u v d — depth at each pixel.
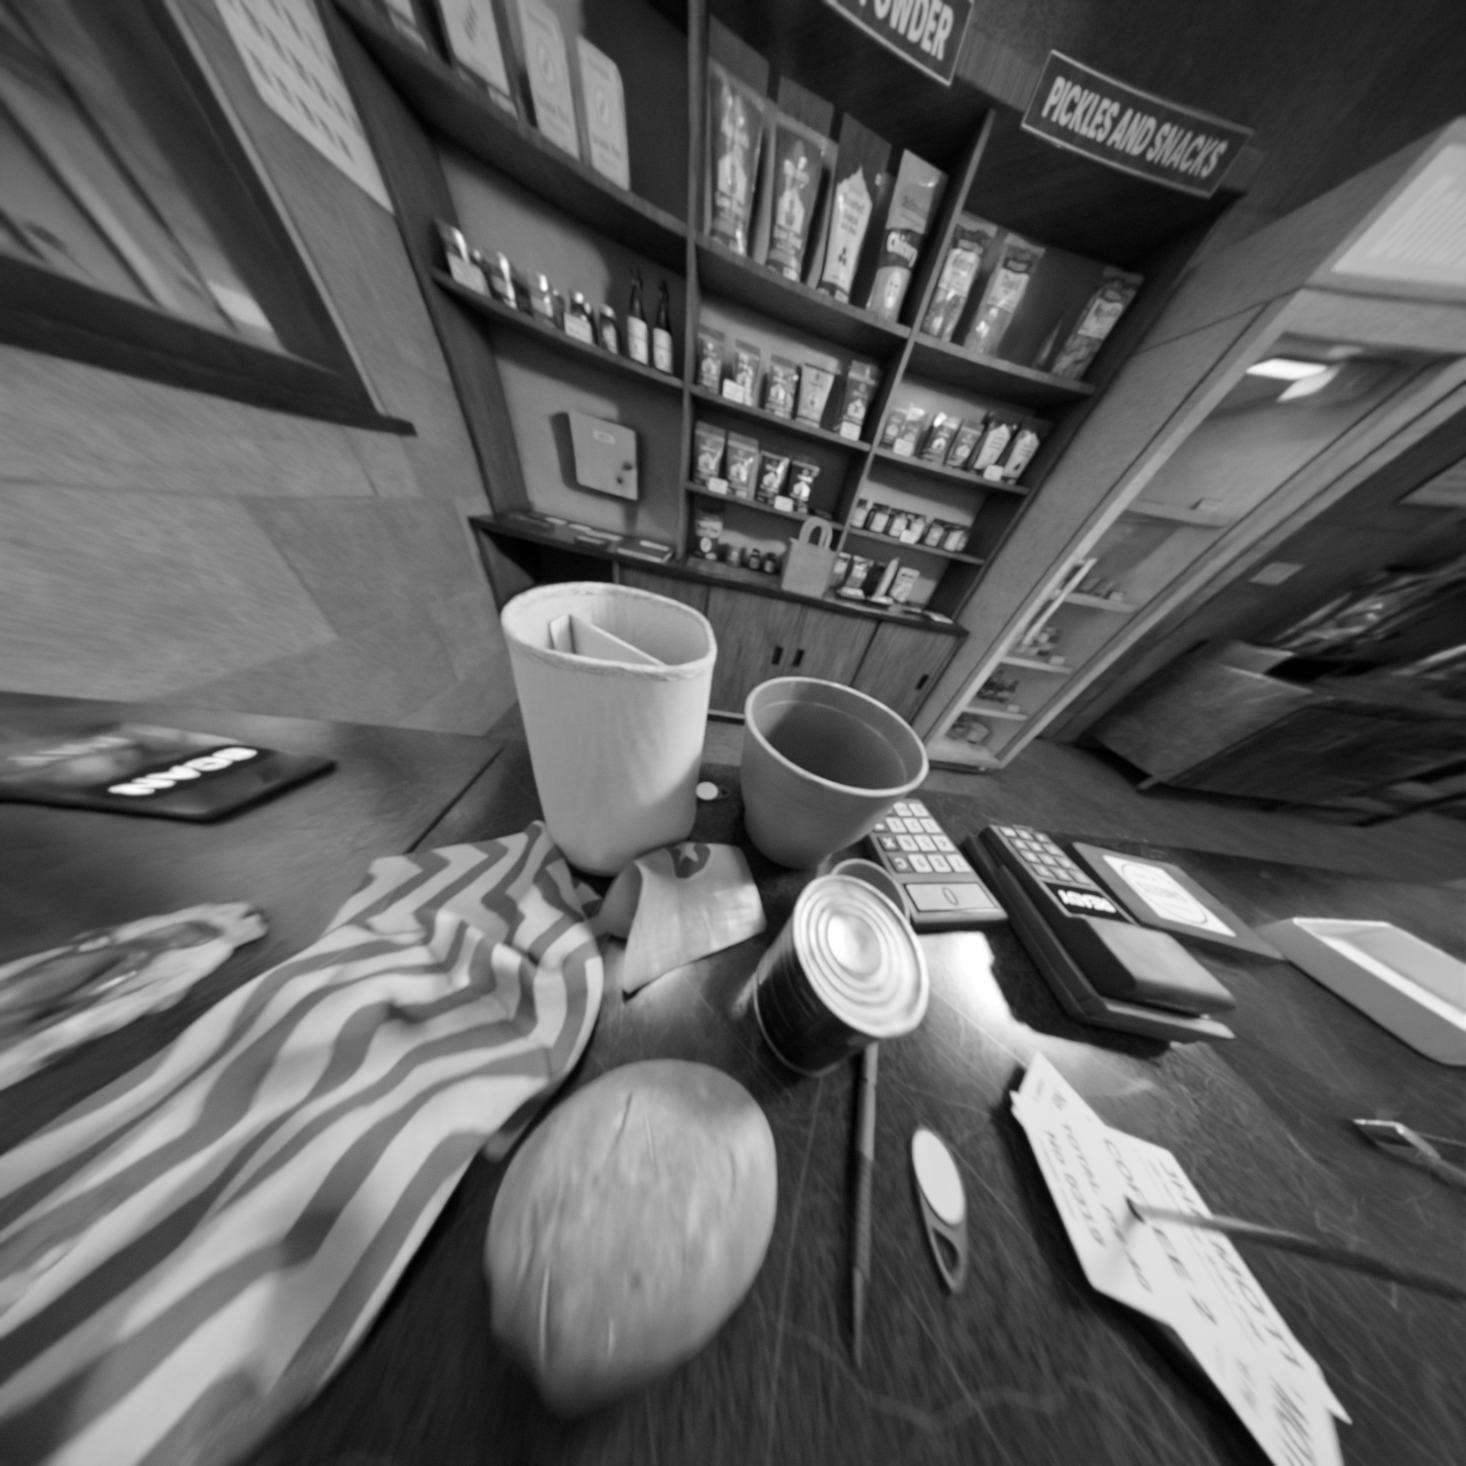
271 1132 0.186
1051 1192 0.242
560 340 1.193
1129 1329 0.219
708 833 0.385
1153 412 1.226
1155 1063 0.316
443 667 1.295
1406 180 0.975
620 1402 0.172
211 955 0.240
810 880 0.366
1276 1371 0.219
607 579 1.891
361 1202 0.163
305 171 0.910
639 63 1.118
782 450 1.432
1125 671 2.485
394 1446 0.163
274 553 0.832
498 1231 0.163
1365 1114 0.378
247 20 0.857
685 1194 0.164
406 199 1.079
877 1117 0.242
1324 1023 0.438
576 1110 0.182
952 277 1.201
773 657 1.767
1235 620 2.294
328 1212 0.162
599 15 1.092
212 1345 0.153
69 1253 0.172
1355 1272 0.266
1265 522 1.354
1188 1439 0.206
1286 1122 0.351
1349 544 2.069
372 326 1.008
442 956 0.245
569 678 0.197
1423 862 2.531
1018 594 1.544
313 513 0.889
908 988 0.201
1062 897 0.354
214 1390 0.158
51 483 0.637
